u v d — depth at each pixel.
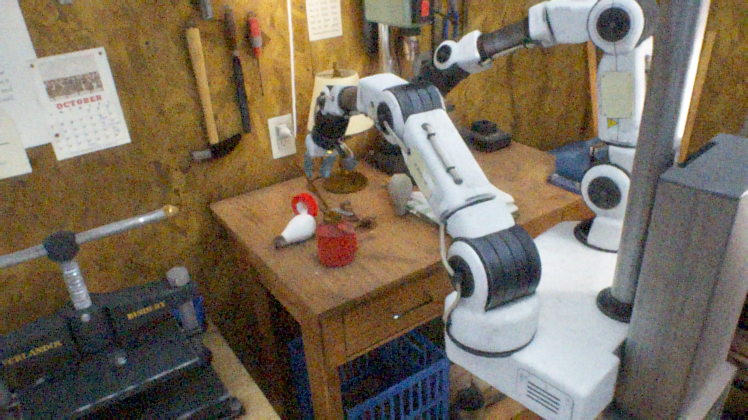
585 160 1.424
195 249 1.530
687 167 0.662
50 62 1.177
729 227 0.609
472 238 0.740
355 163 1.186
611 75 0.883
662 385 0.742
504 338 0.755
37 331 1.055
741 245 0.671
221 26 1.353
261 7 1.391
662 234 0.668
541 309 0.854
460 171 0.788
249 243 1.303
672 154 0.710
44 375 1.113
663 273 0.684
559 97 2.171
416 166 0.826
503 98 1.997
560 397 0.728
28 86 1.170
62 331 1.066
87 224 1.343
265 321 1.552
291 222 1.281
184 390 1.223
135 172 1.363
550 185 1.492
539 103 2.117
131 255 1.433
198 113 1.399
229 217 1.424
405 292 1.220
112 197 1.354
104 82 1.250
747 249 0.704
